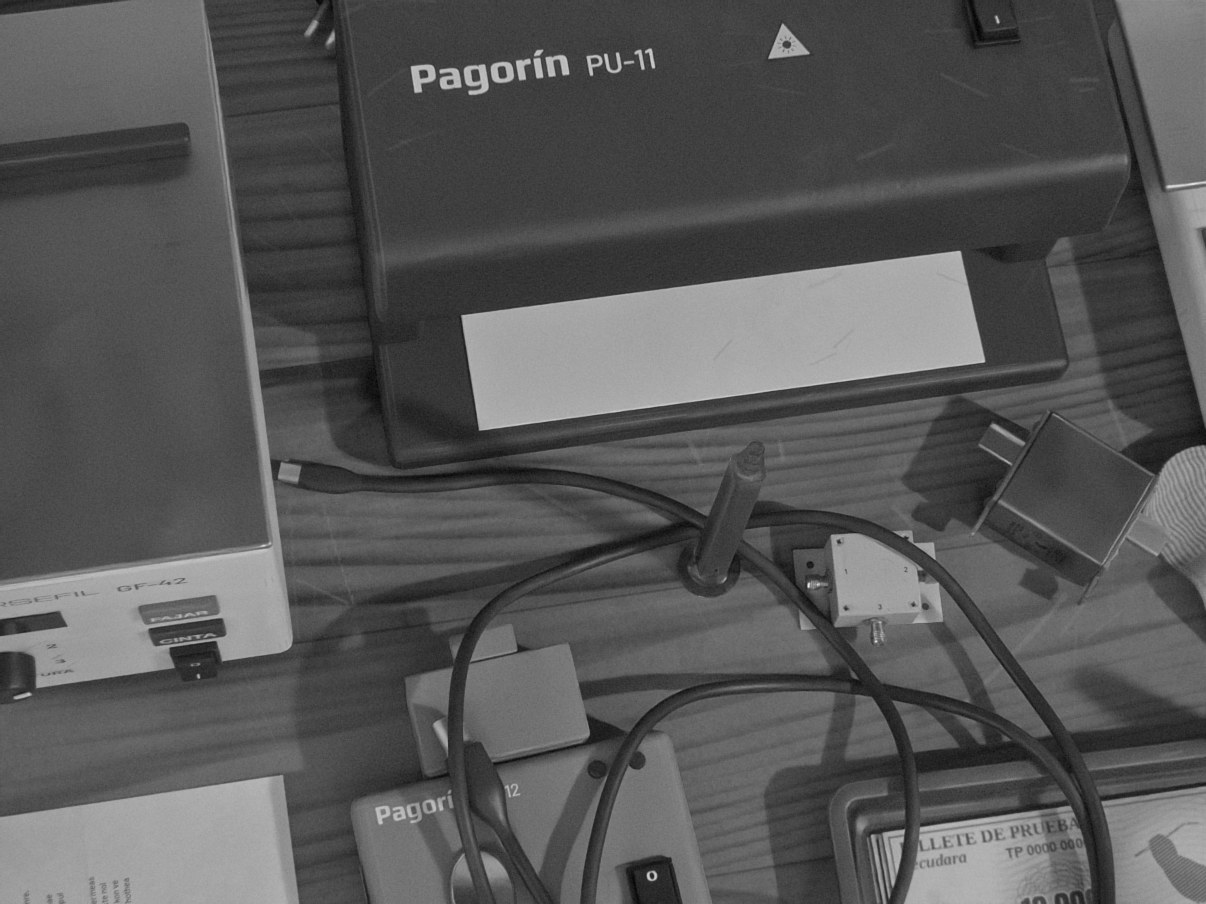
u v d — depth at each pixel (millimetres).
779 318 960
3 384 795
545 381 944
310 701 921
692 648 939
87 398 795
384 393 940
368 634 931
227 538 784
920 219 867
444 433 936
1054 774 908
